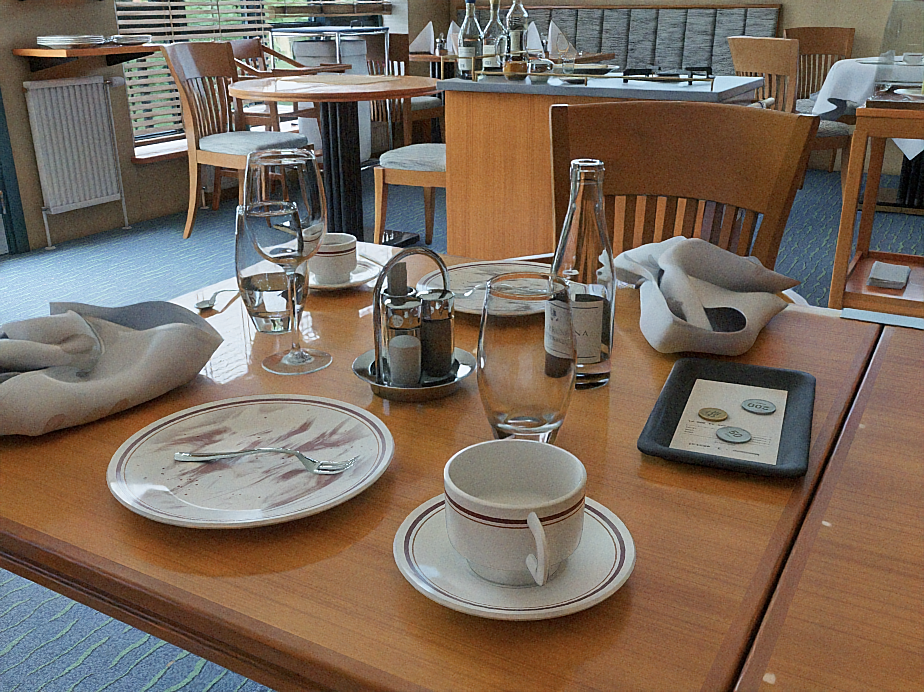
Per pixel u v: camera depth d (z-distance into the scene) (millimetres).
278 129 4744
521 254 3170
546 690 472
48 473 696
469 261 1249
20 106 4134
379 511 639
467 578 549
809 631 514
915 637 509
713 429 747
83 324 815
